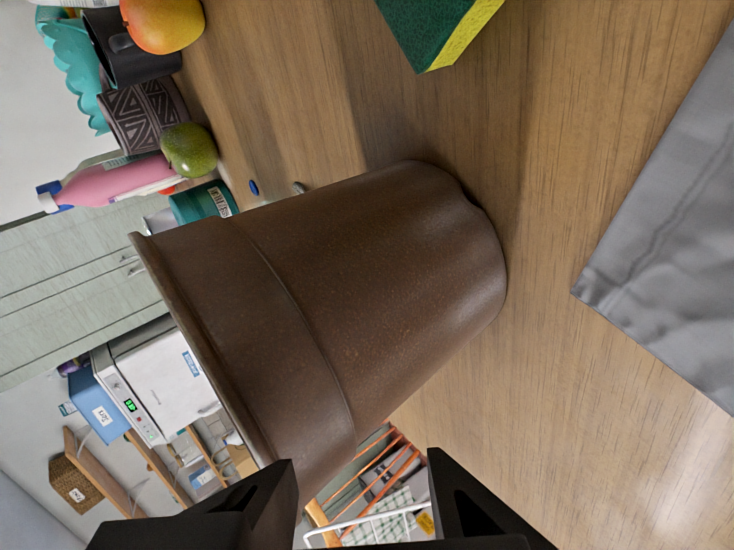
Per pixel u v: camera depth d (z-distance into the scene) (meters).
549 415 0.258
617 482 0.235
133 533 0.086
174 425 2.138
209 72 0.486
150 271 0.153
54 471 2.362
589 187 0.171
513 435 0.302
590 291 0.190
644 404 0.196
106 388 1.860
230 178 0.620
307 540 1.483
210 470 3.000
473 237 0.215
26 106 1.321
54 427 2.412
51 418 2.384
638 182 0.152
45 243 1.641
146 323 2.060
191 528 0.085
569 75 0.157
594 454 0.240
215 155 0.593
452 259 0.206
